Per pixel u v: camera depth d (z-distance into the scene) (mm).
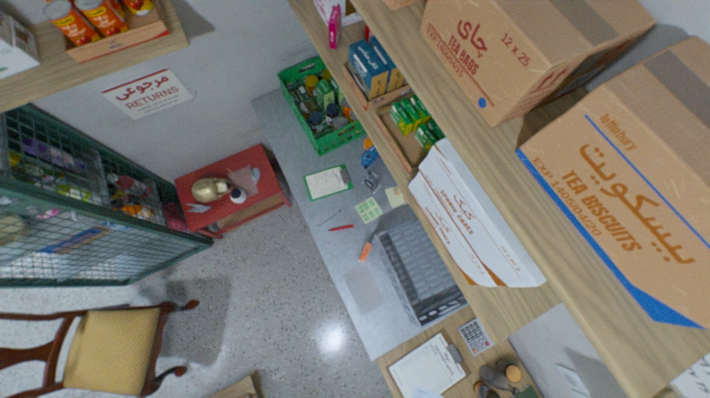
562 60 337
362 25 1035
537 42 345
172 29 837
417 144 862
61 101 1083
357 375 1834
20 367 1834
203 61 1216
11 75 778
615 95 296
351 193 1345
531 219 423
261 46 1284
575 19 358
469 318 1257
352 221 1299
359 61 817
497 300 722
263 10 1141
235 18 1117
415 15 562
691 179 268
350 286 1204
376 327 1152
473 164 454
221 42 1178
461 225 612
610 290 390
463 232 618
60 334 1450
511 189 439
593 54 357
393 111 857
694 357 363
